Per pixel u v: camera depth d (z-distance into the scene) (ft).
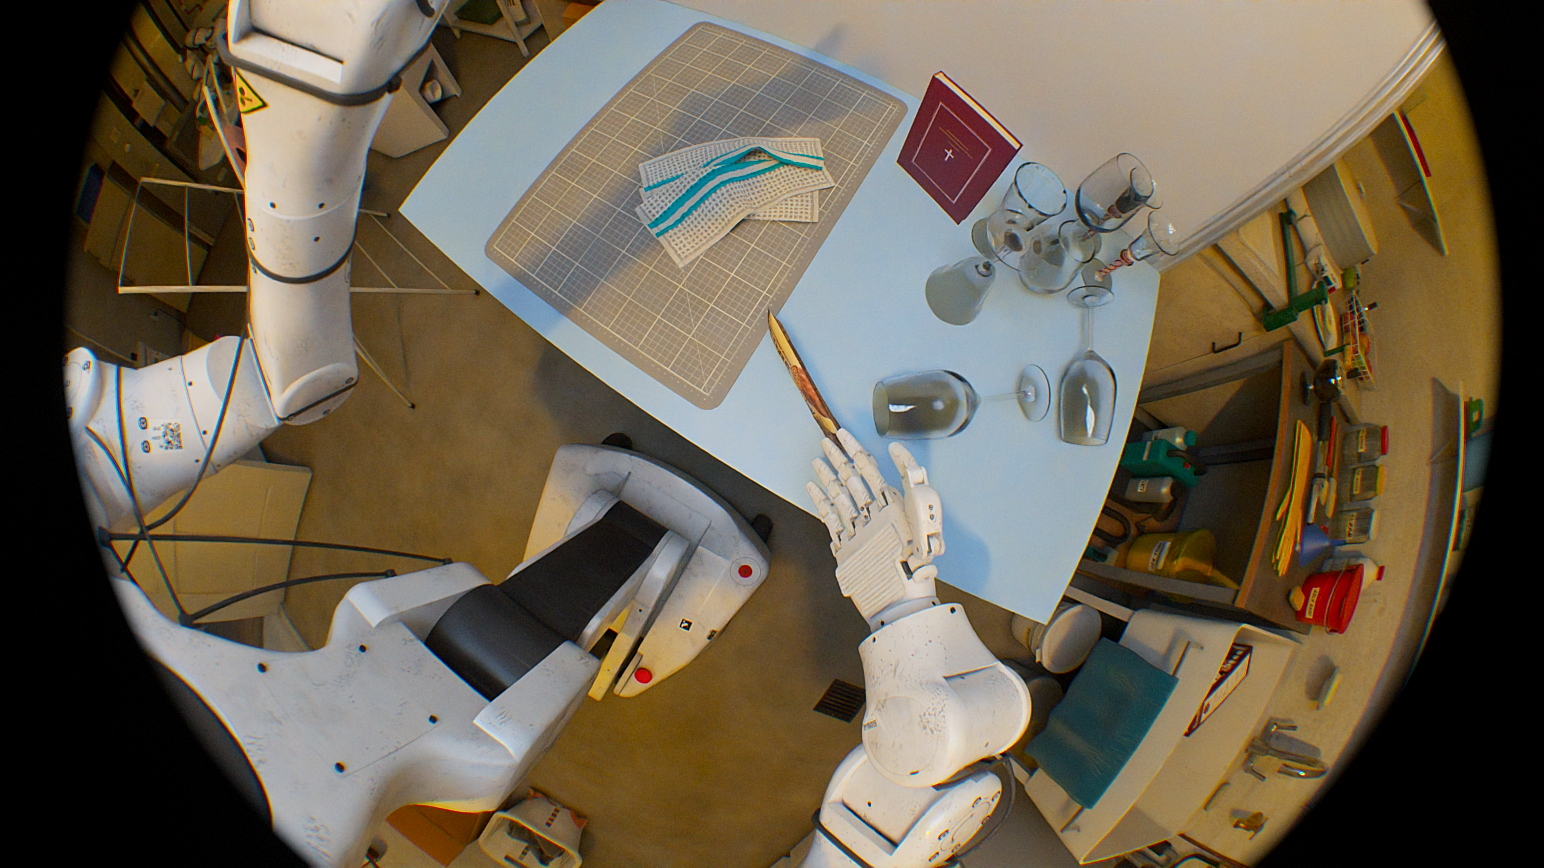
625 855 2.467
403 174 5.029
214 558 1.554
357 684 0.400
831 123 2.208
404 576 0.877
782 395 1.811
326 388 0.705
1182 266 2.326
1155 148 1.582
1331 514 1.330
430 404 4.136
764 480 1.710
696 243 1.966
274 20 0.180
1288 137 0.930
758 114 2.206
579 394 4.289
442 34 6.052
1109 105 1.590
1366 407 1.447
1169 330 2.903
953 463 1.752
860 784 0.587
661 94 2.234
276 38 0.229
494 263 1.925
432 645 0.859
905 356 1.877
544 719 0.727
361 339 4.284
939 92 1.606
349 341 0.720
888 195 2.103
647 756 3.133
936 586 3.869
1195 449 4.058
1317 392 1.481
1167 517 3.718
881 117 2.239
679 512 3.115
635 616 2.239
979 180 1.755
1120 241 2.124
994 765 0.531
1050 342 1.924
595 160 2.094
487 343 4.384
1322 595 0.941
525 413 4.196
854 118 2.226
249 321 0.517
